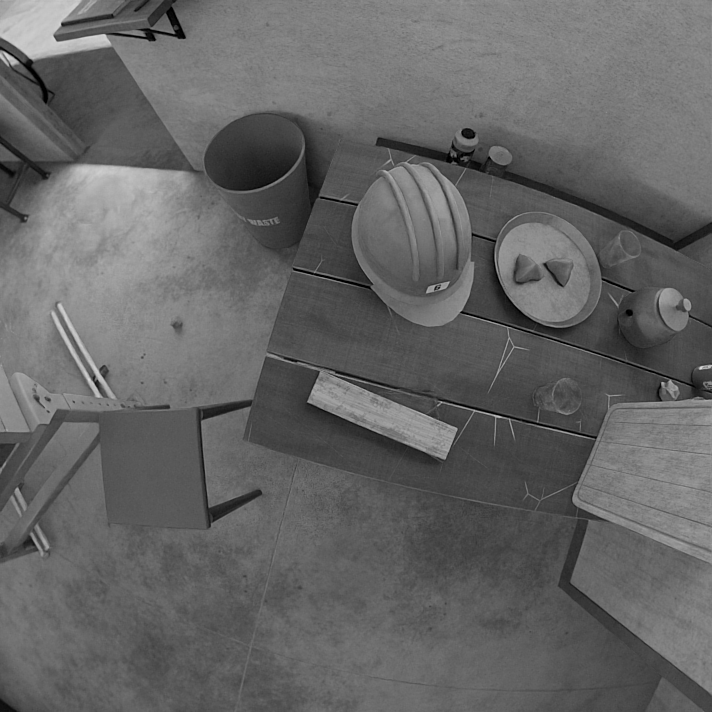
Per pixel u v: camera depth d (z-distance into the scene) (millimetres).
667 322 500
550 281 623
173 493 840
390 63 759
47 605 1153
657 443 418
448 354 605
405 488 1268
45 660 1092
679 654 541
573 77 621
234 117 1096
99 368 1317
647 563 797
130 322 1385
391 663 1138
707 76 444
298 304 622
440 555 1221
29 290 1424
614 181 887
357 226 632
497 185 663
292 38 730
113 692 1080
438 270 530
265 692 1110
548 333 611
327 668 1136
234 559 1222
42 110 1185
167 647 1142
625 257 637
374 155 675
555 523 1230
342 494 1267
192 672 1122
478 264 634
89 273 1429
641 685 1051
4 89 965
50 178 1543
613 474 481
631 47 482
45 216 1497
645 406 481
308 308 620
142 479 846
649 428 449
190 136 1244
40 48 1825
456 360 603
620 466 474
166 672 1117
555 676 1097
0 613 1127
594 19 464
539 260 631
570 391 592
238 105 1029
